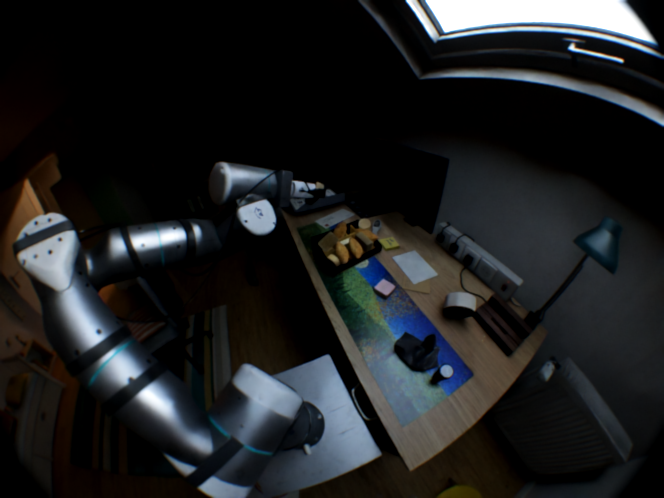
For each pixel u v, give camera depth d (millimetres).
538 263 494
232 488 116
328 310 671
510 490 314
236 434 164
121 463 383
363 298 700
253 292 1689
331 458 369
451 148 730
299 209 1119
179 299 1028
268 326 1410
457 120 638
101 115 956
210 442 147
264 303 1588
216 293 1688
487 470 472
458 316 580
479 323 548
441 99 606
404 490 514
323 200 1146
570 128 244
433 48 448
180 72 1179
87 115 846
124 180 1272
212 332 1349
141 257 255
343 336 588
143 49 751
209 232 397
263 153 2088
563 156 316
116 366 120
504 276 587
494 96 396
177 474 491
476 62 375
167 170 1682
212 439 152
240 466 139
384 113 1045
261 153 2082
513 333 457
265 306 1563
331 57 777
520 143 439
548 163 372
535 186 443
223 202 370
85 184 923
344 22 474
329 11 439
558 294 424
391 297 693
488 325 510
